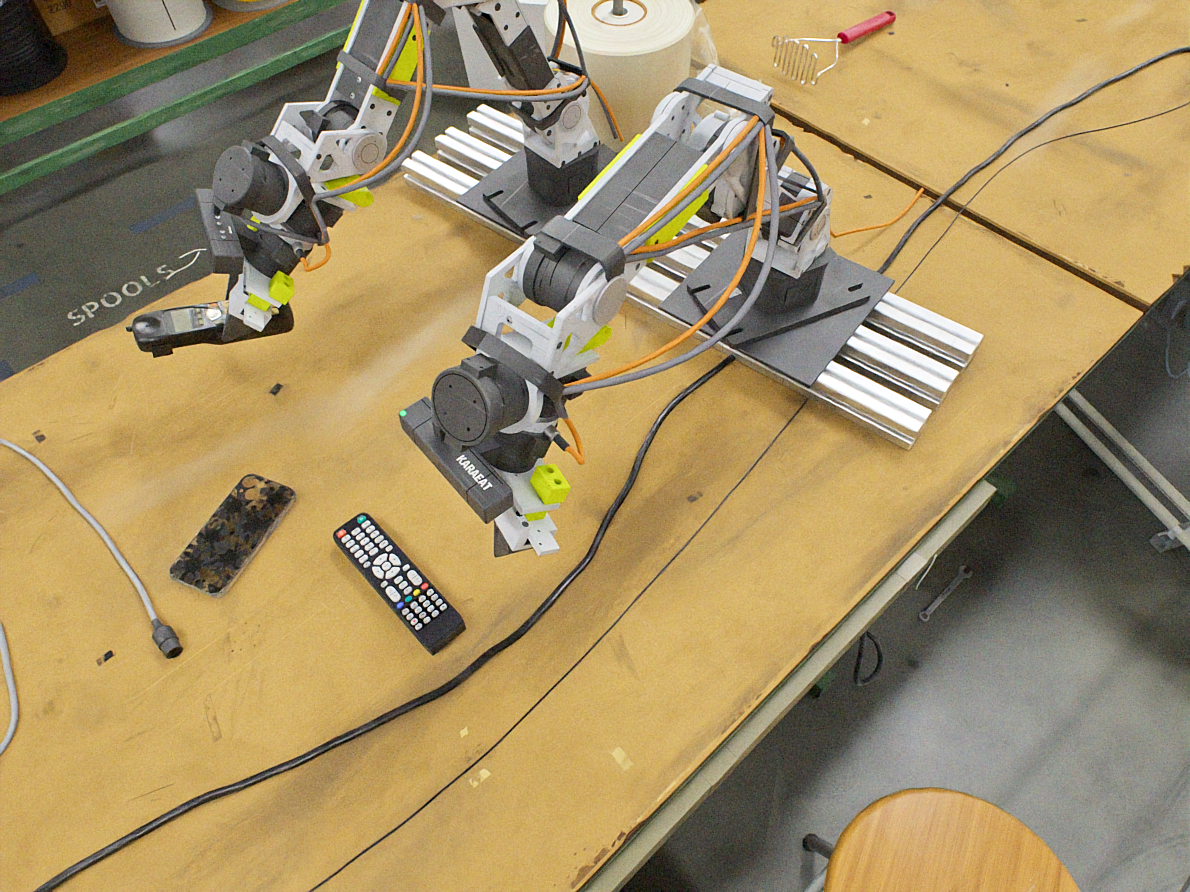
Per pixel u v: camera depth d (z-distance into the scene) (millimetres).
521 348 691
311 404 1117
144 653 924
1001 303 1198
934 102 1452
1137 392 2201
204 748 865
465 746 860
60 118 2543
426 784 840
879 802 1156
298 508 1026
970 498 1047
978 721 1728
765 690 887
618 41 1277
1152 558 1930
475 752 857
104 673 912
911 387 1093
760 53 1550
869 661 1802
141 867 804
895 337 1151
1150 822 1618
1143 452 2095
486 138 1416
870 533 992
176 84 3081
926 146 1385
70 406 1122
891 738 1711
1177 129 1394
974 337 1107
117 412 1115
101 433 1096
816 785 1662
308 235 987
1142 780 1660
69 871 795
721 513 1011
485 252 1279
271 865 802
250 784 837
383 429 1092
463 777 843
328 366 1155
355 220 1326
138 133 2693
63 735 876
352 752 859
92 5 2731
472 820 820
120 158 2839
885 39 1566
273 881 794
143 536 1008
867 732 1718
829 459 1052
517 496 750
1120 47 1531
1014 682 1772
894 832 1132
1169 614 1853
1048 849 1120
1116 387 2212
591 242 656
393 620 940
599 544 984
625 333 1180
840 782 1664
